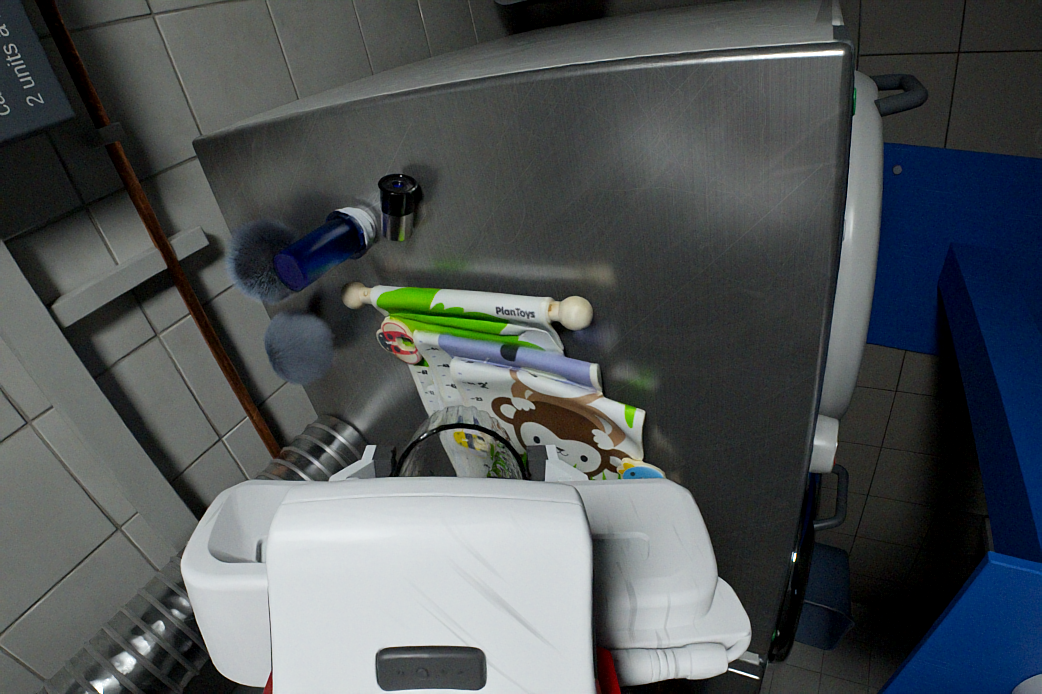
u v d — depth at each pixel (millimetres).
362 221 435
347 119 400
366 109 386
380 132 393
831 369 535
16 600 443
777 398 370
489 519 101
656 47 332
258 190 495
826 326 325
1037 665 414
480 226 403
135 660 434
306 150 437
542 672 102
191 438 602
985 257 985
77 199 464
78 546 494
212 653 172
